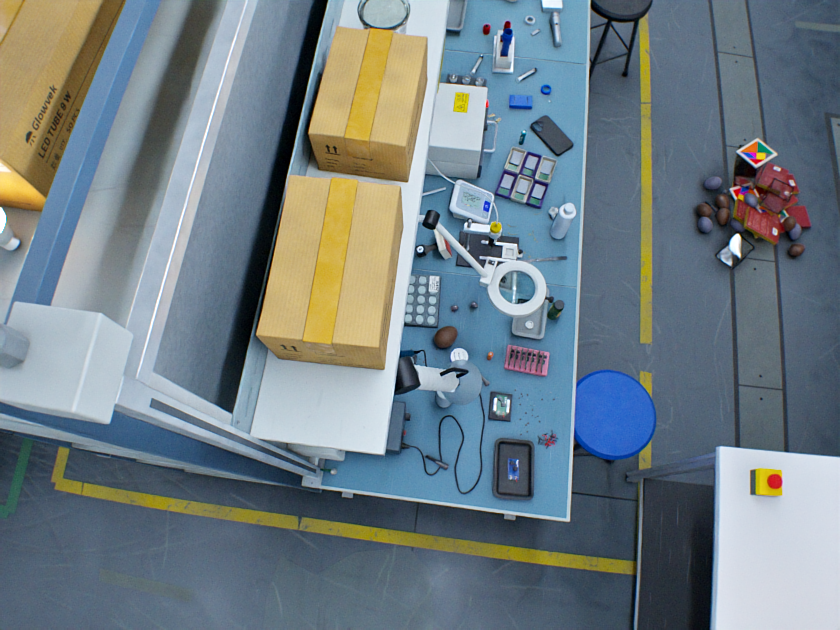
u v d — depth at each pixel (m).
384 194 1.055
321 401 1.097
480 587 2.320
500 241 1.933
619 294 2.709
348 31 1.211
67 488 2.447
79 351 0.522
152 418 0.659
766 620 1.490
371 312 0.983
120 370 0.577
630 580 2.319
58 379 0.514
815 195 2.869
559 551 2.360
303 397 1.100
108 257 0.889
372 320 0.979
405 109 1.148
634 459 2.472
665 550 2.143
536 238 1.947
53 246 0.633
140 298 0.643
